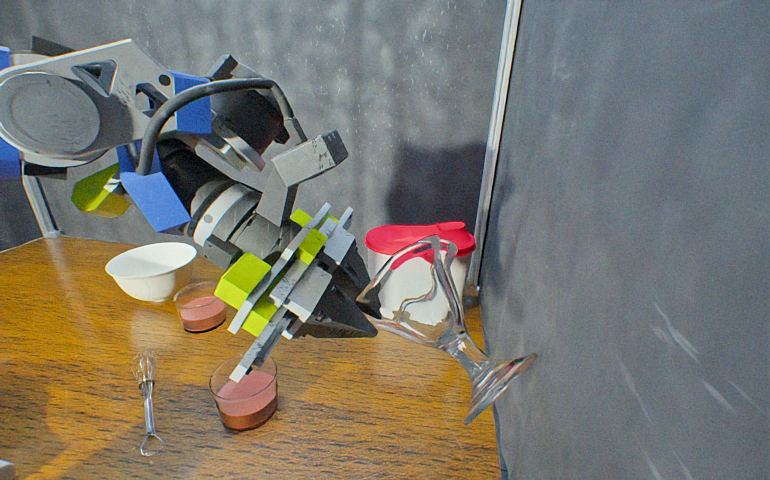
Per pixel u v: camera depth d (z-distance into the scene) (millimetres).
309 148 232
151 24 717
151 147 212
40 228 959
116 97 202
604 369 204
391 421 463
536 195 379
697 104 150
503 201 575
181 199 249
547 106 367
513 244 493
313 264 273
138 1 705
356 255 317
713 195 133
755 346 109
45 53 187
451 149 709
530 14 518
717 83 139
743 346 113
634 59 201
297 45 685
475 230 748
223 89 210
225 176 273
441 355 583
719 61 139
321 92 711
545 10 429
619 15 232
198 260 869
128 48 198
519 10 583
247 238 257
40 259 848
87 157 207
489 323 616
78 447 417
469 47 635
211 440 430
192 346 584
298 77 708
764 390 105
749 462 108
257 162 277
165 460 406
